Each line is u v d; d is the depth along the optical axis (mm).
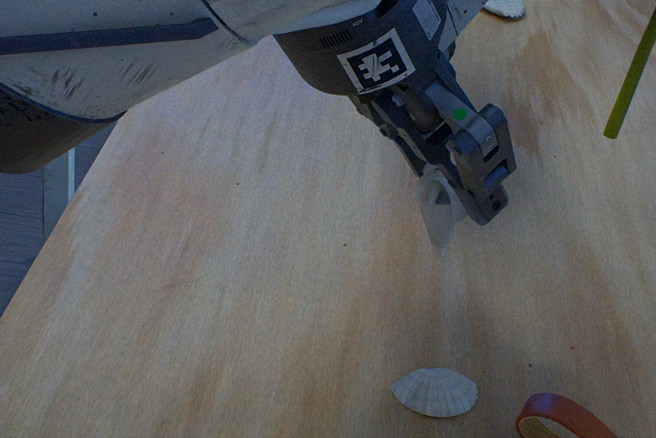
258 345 545
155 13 270
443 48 477
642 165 794
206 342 542
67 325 537
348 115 796
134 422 485
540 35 1008
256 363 533
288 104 798
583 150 802
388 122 476
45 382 499
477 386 542
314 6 292
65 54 275
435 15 434
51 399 490
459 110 444
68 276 573
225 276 594
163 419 489
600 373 566
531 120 836
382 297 598
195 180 681
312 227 652
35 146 300
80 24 269
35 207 2404
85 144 2687
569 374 562
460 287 618
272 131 756
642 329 608
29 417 478
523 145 795
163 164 693
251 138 742
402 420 512
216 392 510
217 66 839
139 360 522
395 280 615
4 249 2247
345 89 441
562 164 777
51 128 295
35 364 509
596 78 933
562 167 772
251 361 534
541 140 807
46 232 1240
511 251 661
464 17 473
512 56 950
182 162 698
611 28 1055
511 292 621
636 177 776
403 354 556
